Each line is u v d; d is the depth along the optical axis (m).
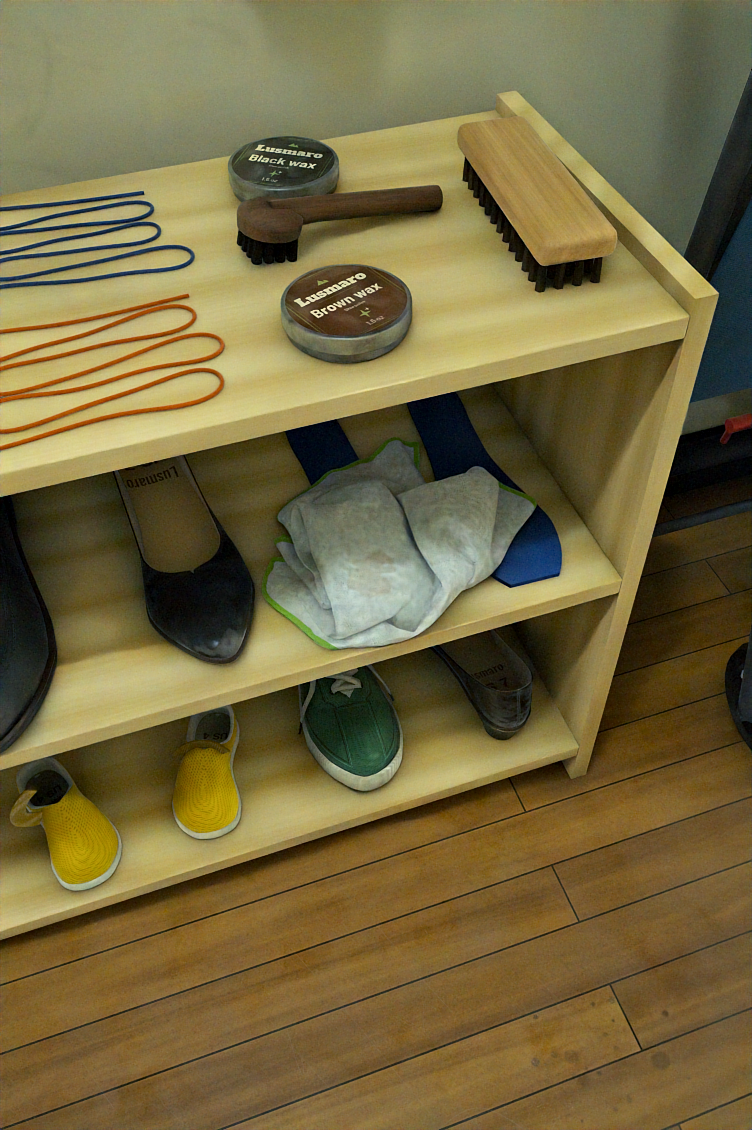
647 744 1.029
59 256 0.654
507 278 0.631
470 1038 0.845
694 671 1.088
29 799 0.845
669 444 0.681
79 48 0.685
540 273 0.611
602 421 0.745
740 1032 0.846
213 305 0.616
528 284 0.626
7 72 0.681
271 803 0.925
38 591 0.764
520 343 0.587
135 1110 0.813
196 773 0.899
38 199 0.702
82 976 0.883
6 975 0.884
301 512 0.764
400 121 0.798
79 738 0.698
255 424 0.552
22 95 0.694
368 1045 0.843
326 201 0.639
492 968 0.883
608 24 0.797
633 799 0.989
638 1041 0.842
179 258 0.650
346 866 0.947
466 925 0.908
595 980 0.875
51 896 0.869
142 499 0.806
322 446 0.879
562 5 0.774
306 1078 0.827
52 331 0.600
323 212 0.639
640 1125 0.801
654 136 0.885
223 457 0.877
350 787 0.920
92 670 0.730
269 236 0.620
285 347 0.587
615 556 0.781
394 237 0.664
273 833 0.905
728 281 0.850
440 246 0.656
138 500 0.804
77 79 0.699
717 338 0.922
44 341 0.594
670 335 0.608
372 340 0.564
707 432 1.197
